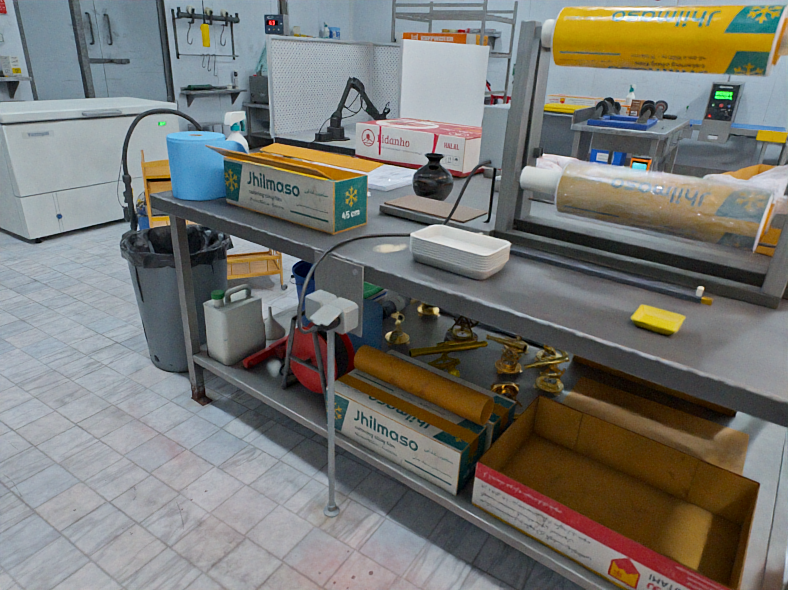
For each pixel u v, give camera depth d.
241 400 2.232
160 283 2.190
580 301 1.193
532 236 1.513
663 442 1.746
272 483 1.815
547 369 1.965
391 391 1.688
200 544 1.582
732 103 5.716
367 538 1.627
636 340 1.036
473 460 1.535
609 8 1.217
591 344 1.046
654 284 1.265
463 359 2.177
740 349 1.020
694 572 1.134
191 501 1.729
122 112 4.051
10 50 5.020
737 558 1.283
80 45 4.413
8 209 3.771
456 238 1.412
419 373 1.639
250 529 1.639
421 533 1.652
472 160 2.345
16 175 3.569
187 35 6.435
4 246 3.735
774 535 1.422
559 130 4.943
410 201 1.780
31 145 3.598
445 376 1.779
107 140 4.014
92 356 2.492
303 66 4.040
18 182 3.589
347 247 1.454
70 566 1.499
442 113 3.768
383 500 1.767
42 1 5.184
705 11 1.104
